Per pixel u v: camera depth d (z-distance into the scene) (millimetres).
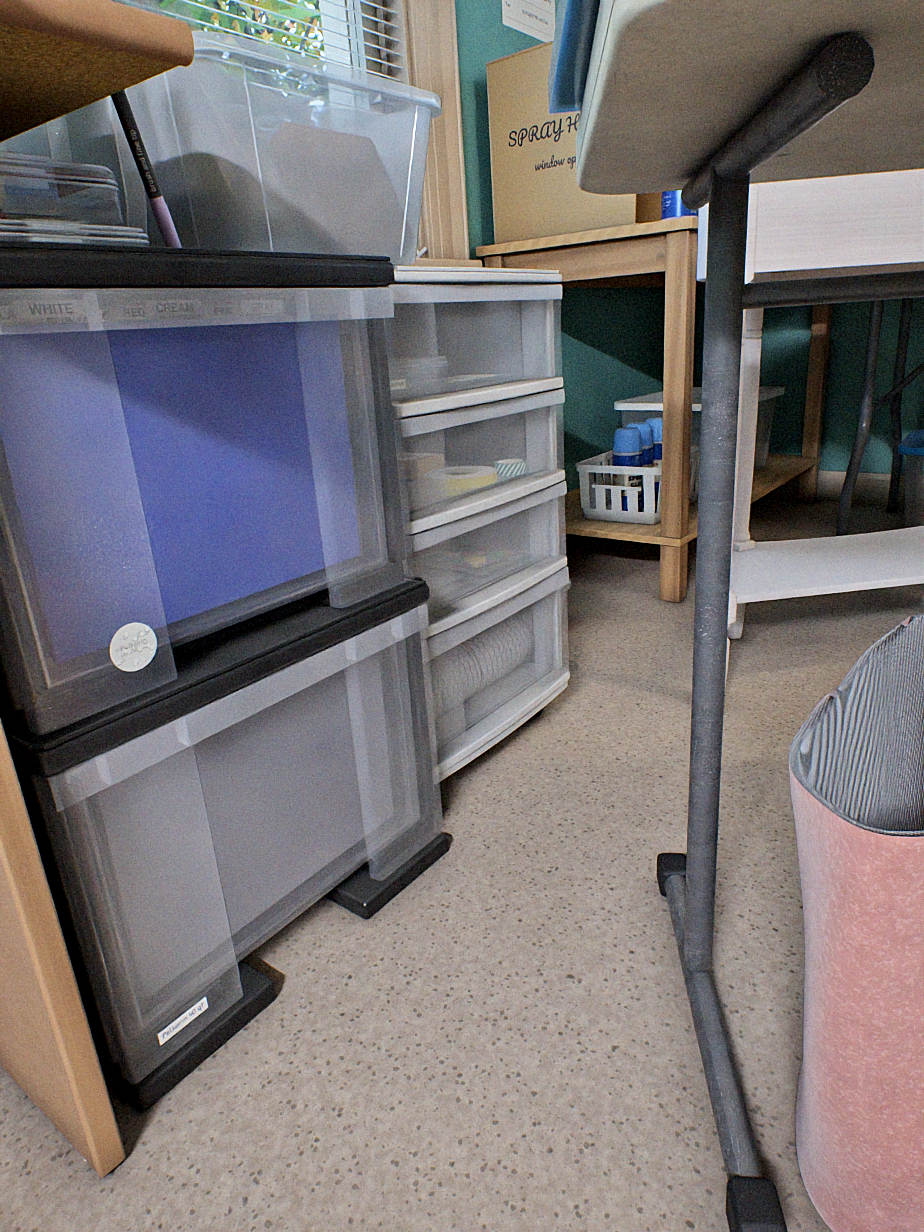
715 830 646
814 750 525
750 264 1002
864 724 605
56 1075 571
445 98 1546
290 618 739
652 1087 624
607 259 1545
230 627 726
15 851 491
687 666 1362
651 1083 628
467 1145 590
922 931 397
